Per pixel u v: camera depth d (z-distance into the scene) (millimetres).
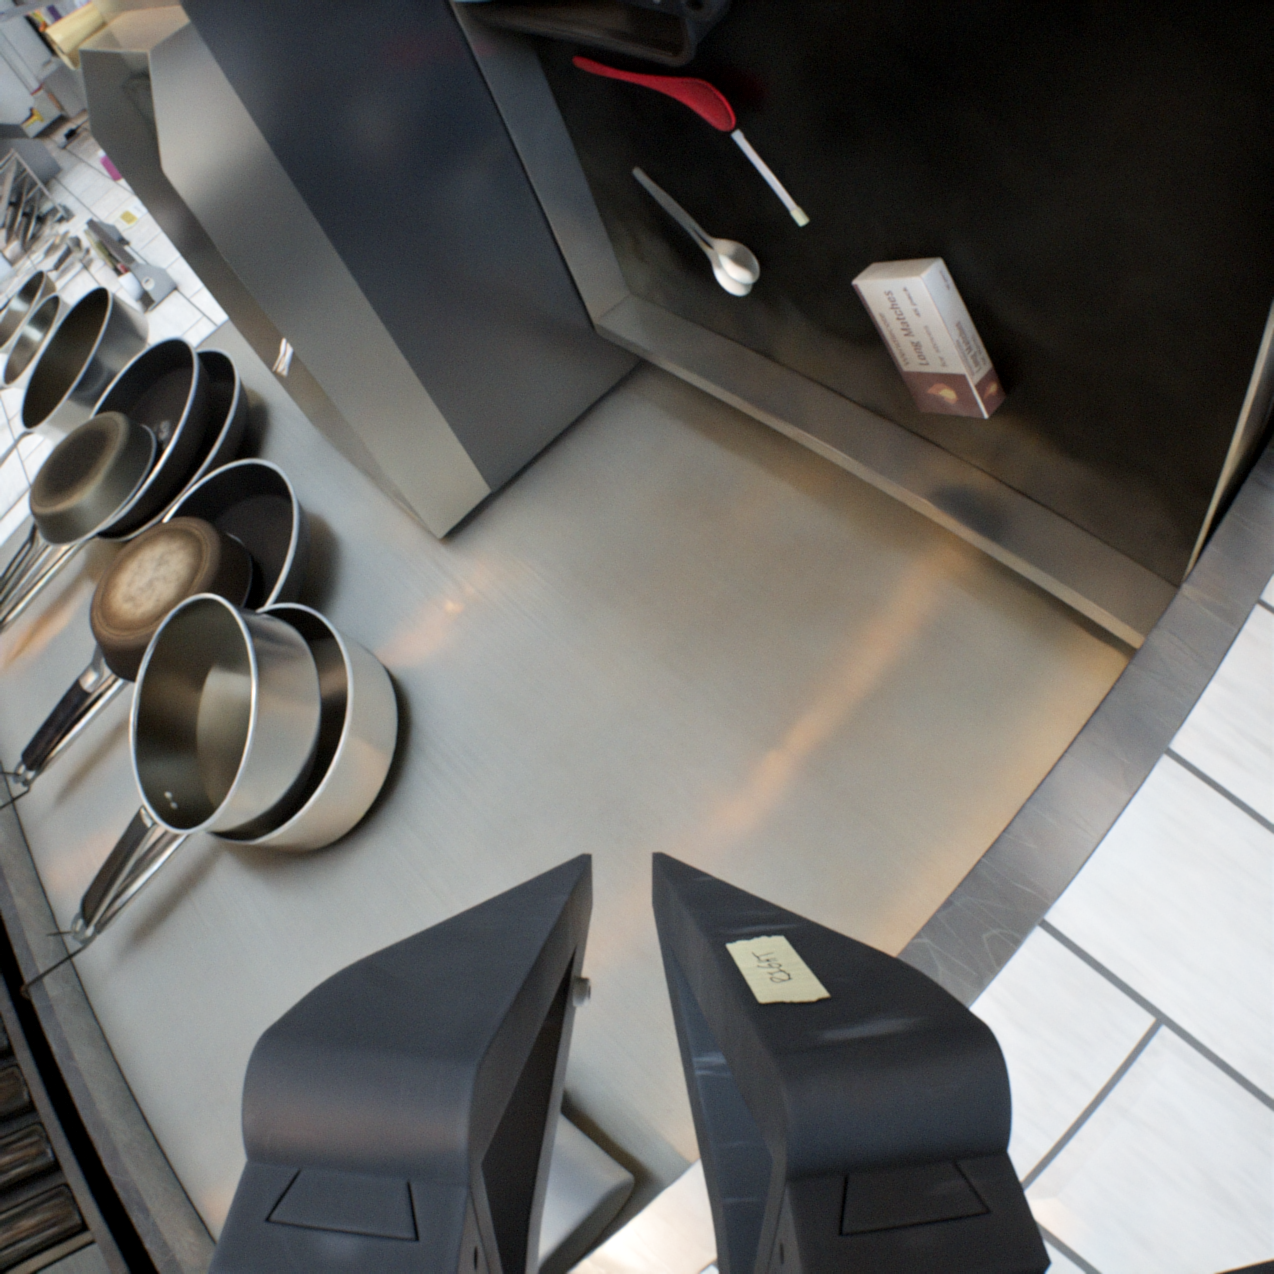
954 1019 71
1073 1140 310
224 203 565
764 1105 70
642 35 485
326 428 1021
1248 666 383
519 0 553
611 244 823
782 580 780
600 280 840
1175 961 332
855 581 759
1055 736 643
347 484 1007
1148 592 570
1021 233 450
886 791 662
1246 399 351
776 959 89
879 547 769
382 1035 70
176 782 753
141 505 974
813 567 778
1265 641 386
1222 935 329
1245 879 337
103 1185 648
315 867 767
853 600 751
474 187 699
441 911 714
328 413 1035
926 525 766
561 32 516
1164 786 371
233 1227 55
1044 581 607
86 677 854
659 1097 594
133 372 1101
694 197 664
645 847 695
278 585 840
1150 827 364
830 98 475
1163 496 514
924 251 524
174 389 1089
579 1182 482
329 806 718
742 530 818
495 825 740
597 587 832
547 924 103
